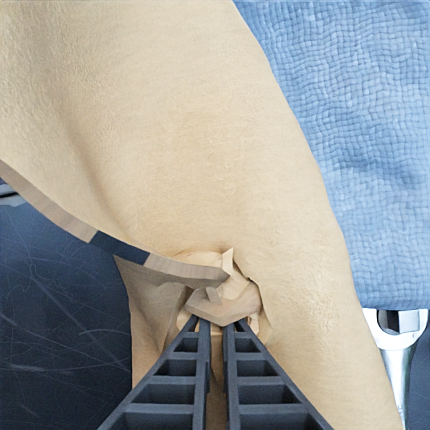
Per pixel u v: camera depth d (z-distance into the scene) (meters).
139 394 0.106
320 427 0.095
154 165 0.151
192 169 0.145
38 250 0.175
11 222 0.175
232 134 0.136
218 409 0.154
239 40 0.136
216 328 0.140
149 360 0.166
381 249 0.151
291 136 0.133
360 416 0.131
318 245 0.127
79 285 0.175
